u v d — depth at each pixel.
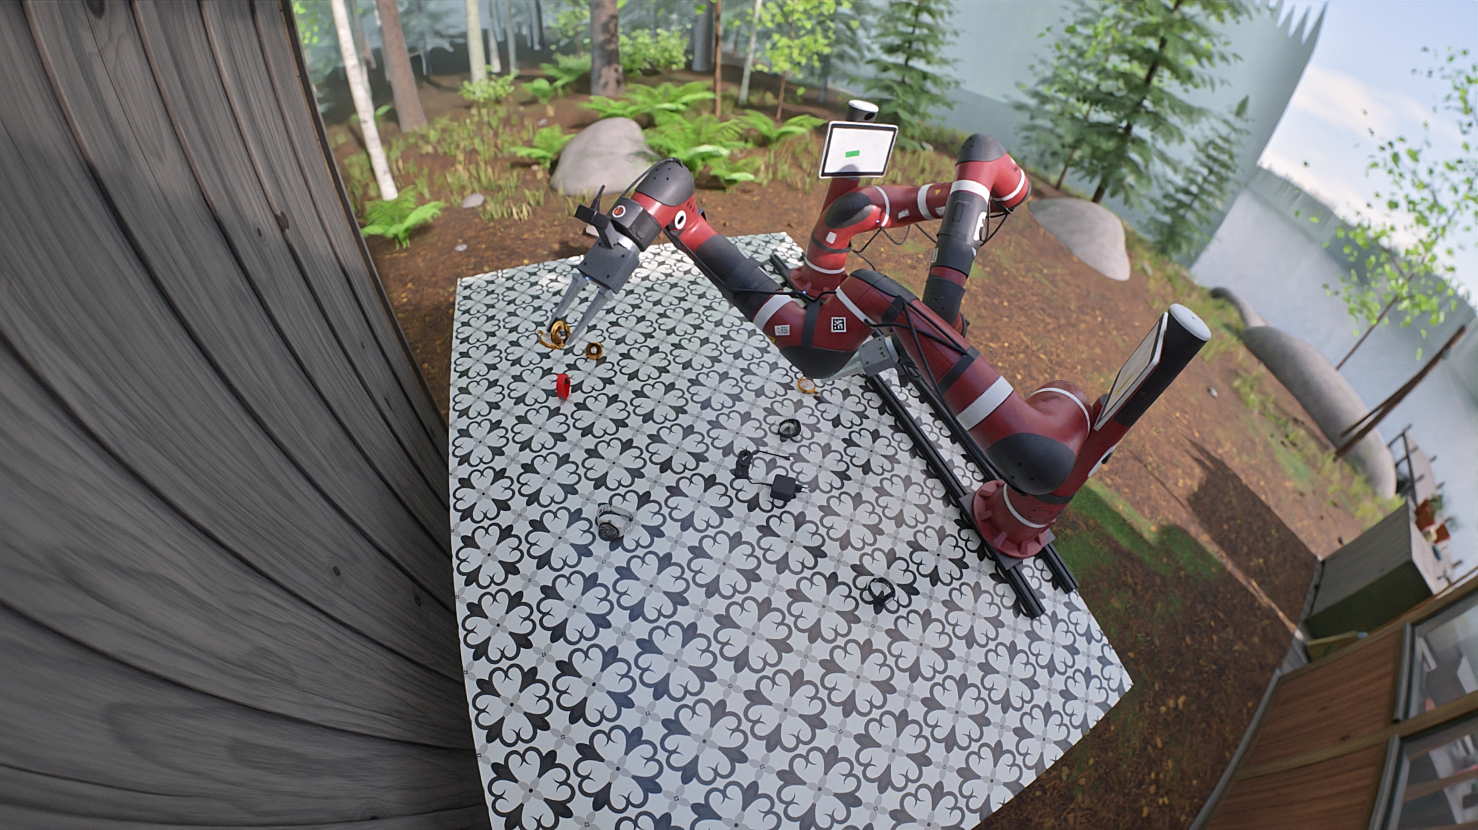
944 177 4.539
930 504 1.016
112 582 0.230
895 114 5.184
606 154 3.811
